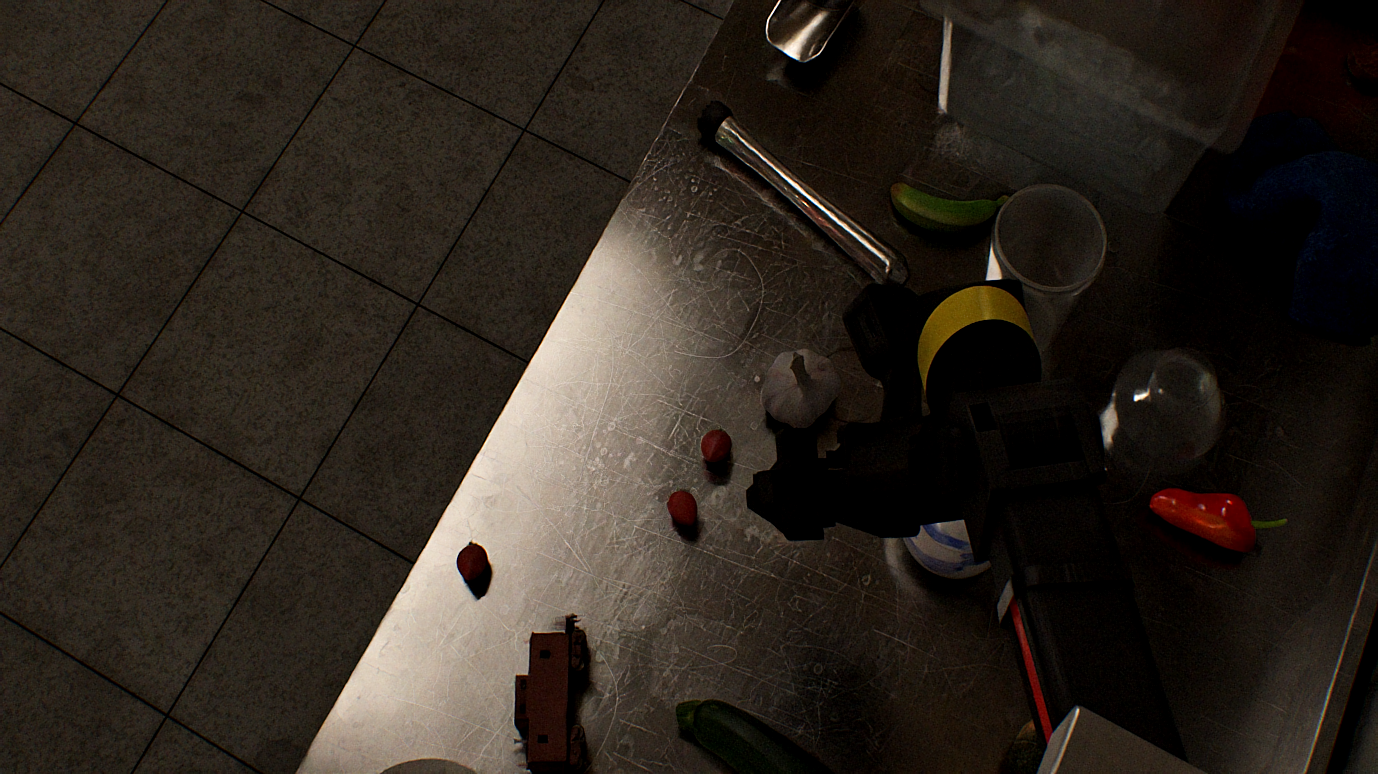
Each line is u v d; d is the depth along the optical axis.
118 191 2.238
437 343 2.140
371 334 2.146
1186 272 1.270
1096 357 1.239
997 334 0.834
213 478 2.061
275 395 2.109
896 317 0.910
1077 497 0.740
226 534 2.029
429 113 2.291
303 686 1.949
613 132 2.277
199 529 2.032
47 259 2.193
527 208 2.226
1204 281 1.267
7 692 1.946
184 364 2.128
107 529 2.032
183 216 2.221
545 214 2.222
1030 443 0.757
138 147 2.267
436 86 2.310
